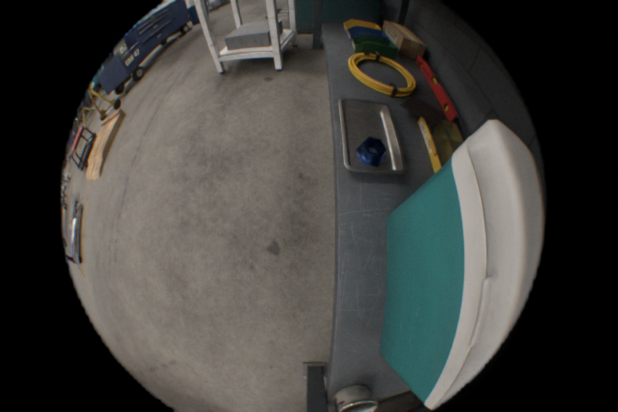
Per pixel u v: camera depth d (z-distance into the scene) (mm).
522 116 149
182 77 970
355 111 501
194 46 1186
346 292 366
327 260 599
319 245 614
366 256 388
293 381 457
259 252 611
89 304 414
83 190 744
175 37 1564
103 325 397
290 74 876
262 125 764
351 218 414
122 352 359
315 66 899
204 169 710
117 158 783
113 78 739
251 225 638
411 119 502
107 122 864
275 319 542
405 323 241
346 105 495
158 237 627
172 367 431
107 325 417
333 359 317
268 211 652
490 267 95
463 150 146
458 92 504
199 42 1212
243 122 775
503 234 85
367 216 414
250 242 621
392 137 455
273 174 692
